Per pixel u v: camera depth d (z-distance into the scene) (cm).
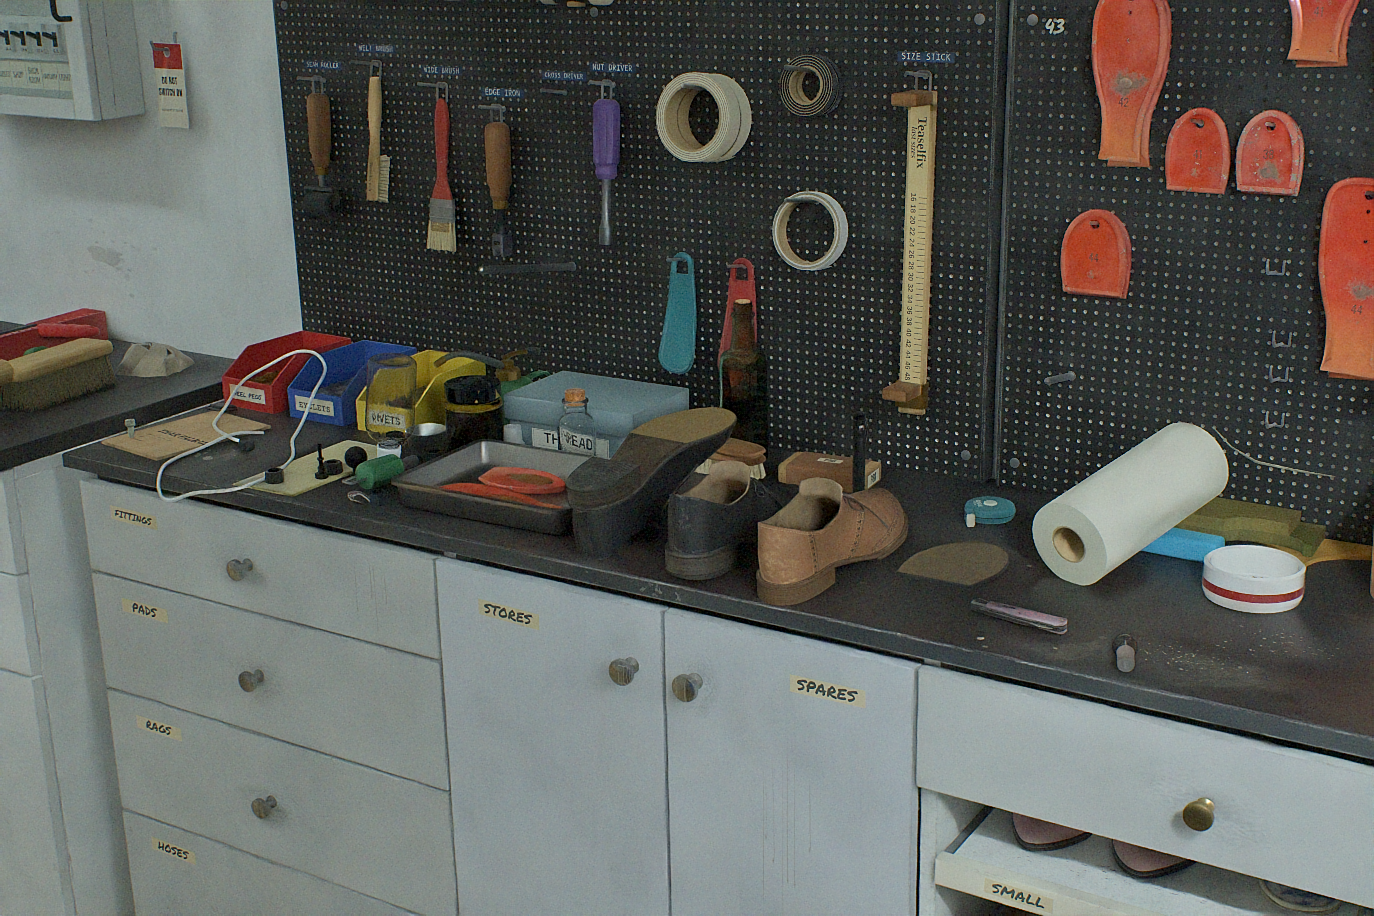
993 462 211.0
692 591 179.5
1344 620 168.7
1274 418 188.5
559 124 228.0
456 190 240.4
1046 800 164.3
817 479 182.2
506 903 207.4
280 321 269.5
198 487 216.3
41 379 249.9
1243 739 153.2
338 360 249.3
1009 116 195.1
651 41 217.2
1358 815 148.5
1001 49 194.6
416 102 239.7
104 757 253.0
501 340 243.1
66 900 251.3
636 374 232.2
